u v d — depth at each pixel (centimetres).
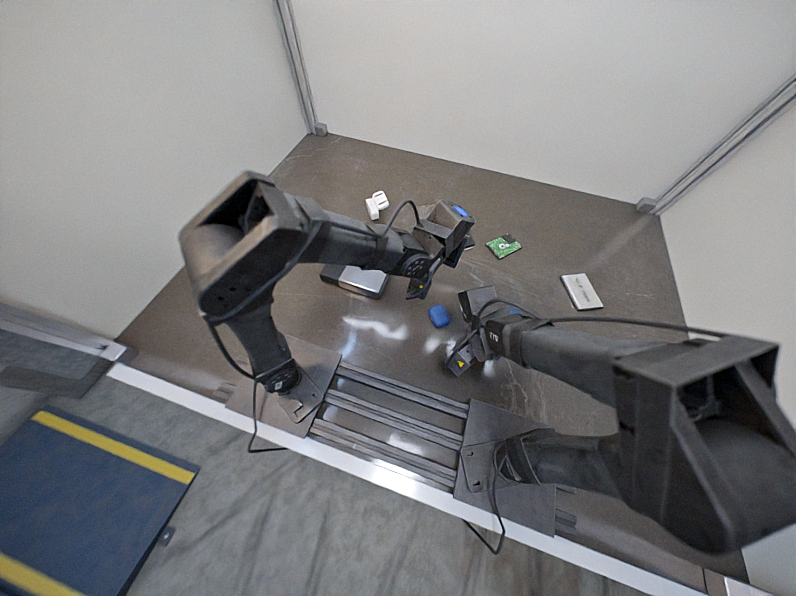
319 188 92.7
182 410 130.7
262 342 35.4
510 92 79.6
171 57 57.4
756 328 56.0
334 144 106.2
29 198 44.3
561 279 77.2
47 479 112.3
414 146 103.5
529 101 80.0
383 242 33.6
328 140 107.4
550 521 46.4
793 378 48.4
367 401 55.7
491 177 99.6
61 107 44.7
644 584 45.7
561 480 31.5
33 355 114.2
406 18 73.2
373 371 61.7
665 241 86.5
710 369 16.3
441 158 104.1
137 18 50.4
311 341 64.8
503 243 82.4
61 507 107.4
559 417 58.3
